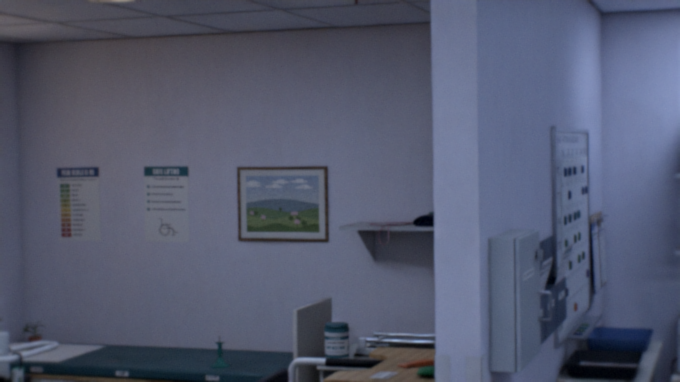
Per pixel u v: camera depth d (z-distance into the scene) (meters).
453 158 3.016
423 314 6.169
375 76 6.203
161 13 5.527
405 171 6.170
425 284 6.159
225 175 6.503
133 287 6.714
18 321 6.898
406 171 6.168
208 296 6.565
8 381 5.071
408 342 5.817
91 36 6.556
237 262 6.500
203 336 6.584
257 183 6.437
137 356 6.197
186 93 6.560
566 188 4.487
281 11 5.481
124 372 5.891
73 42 6.777
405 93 6.154
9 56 6.826
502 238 3.098
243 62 6.442
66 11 5.395
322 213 6.322
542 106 4.015
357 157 6.252
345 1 5.194
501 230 3.293
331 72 6.281
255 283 6.470
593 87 5.489
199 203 6.560
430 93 6.110
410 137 6.154
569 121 4.677
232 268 6.511
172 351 6.333
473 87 2.992
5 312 6.776
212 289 6.555
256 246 6.459
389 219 6.208
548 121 4.144
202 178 6.549
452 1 3.001
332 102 6.285
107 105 6.723
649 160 5.770
